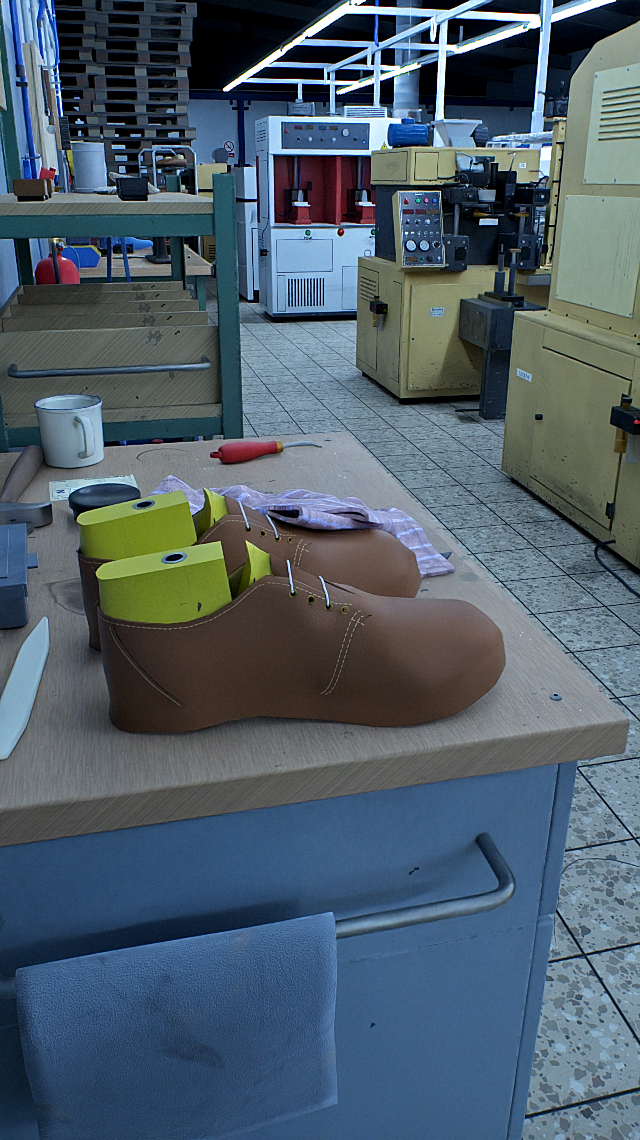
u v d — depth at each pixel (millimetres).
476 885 679
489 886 683
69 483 1108
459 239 4903
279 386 5781
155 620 588
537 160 5067
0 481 1117
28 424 1425
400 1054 738
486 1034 754
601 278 3305
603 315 3321
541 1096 1311
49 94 3852
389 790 621
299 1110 615
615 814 1899
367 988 696
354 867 642
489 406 4974
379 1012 711
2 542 812
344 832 627
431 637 617
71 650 719
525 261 5040
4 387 1413
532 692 662
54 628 753
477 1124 802
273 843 616
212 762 582
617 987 1490
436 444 4535
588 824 1869
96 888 596
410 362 5161
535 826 669
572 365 3295
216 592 593
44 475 1140
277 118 7604
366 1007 705
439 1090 769
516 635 745
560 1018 1434
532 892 697
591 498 3249
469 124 5025
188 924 627
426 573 850
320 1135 756
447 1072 762
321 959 566
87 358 1425
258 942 560
